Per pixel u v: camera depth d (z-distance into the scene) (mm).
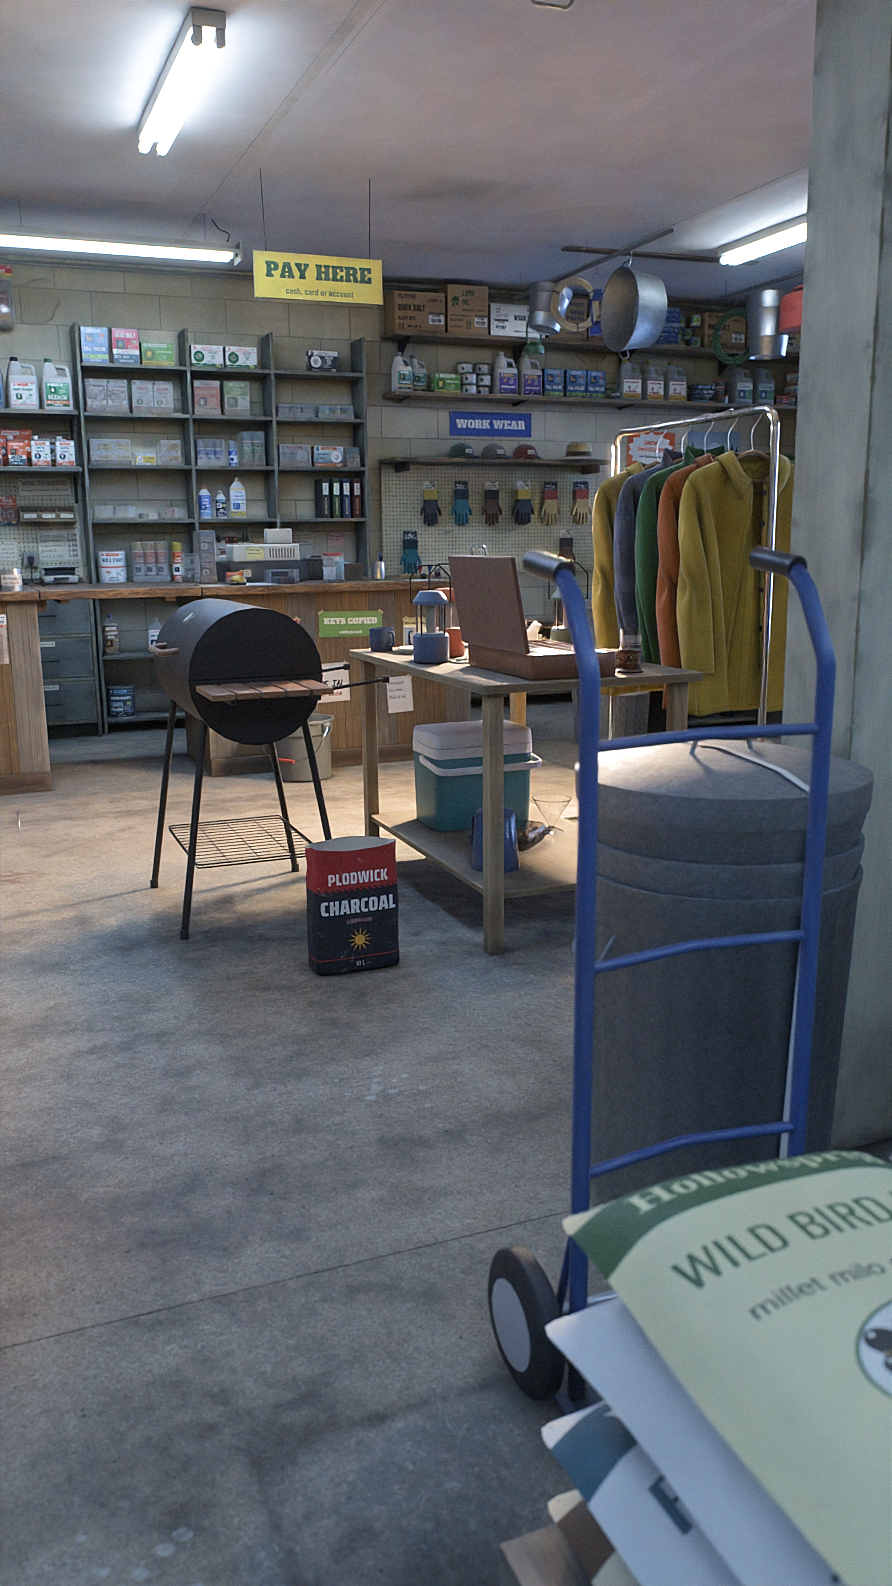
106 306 7223
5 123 4775
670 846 1861
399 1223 2094
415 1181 2230
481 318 7845
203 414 7344
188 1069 2713
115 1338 1799
